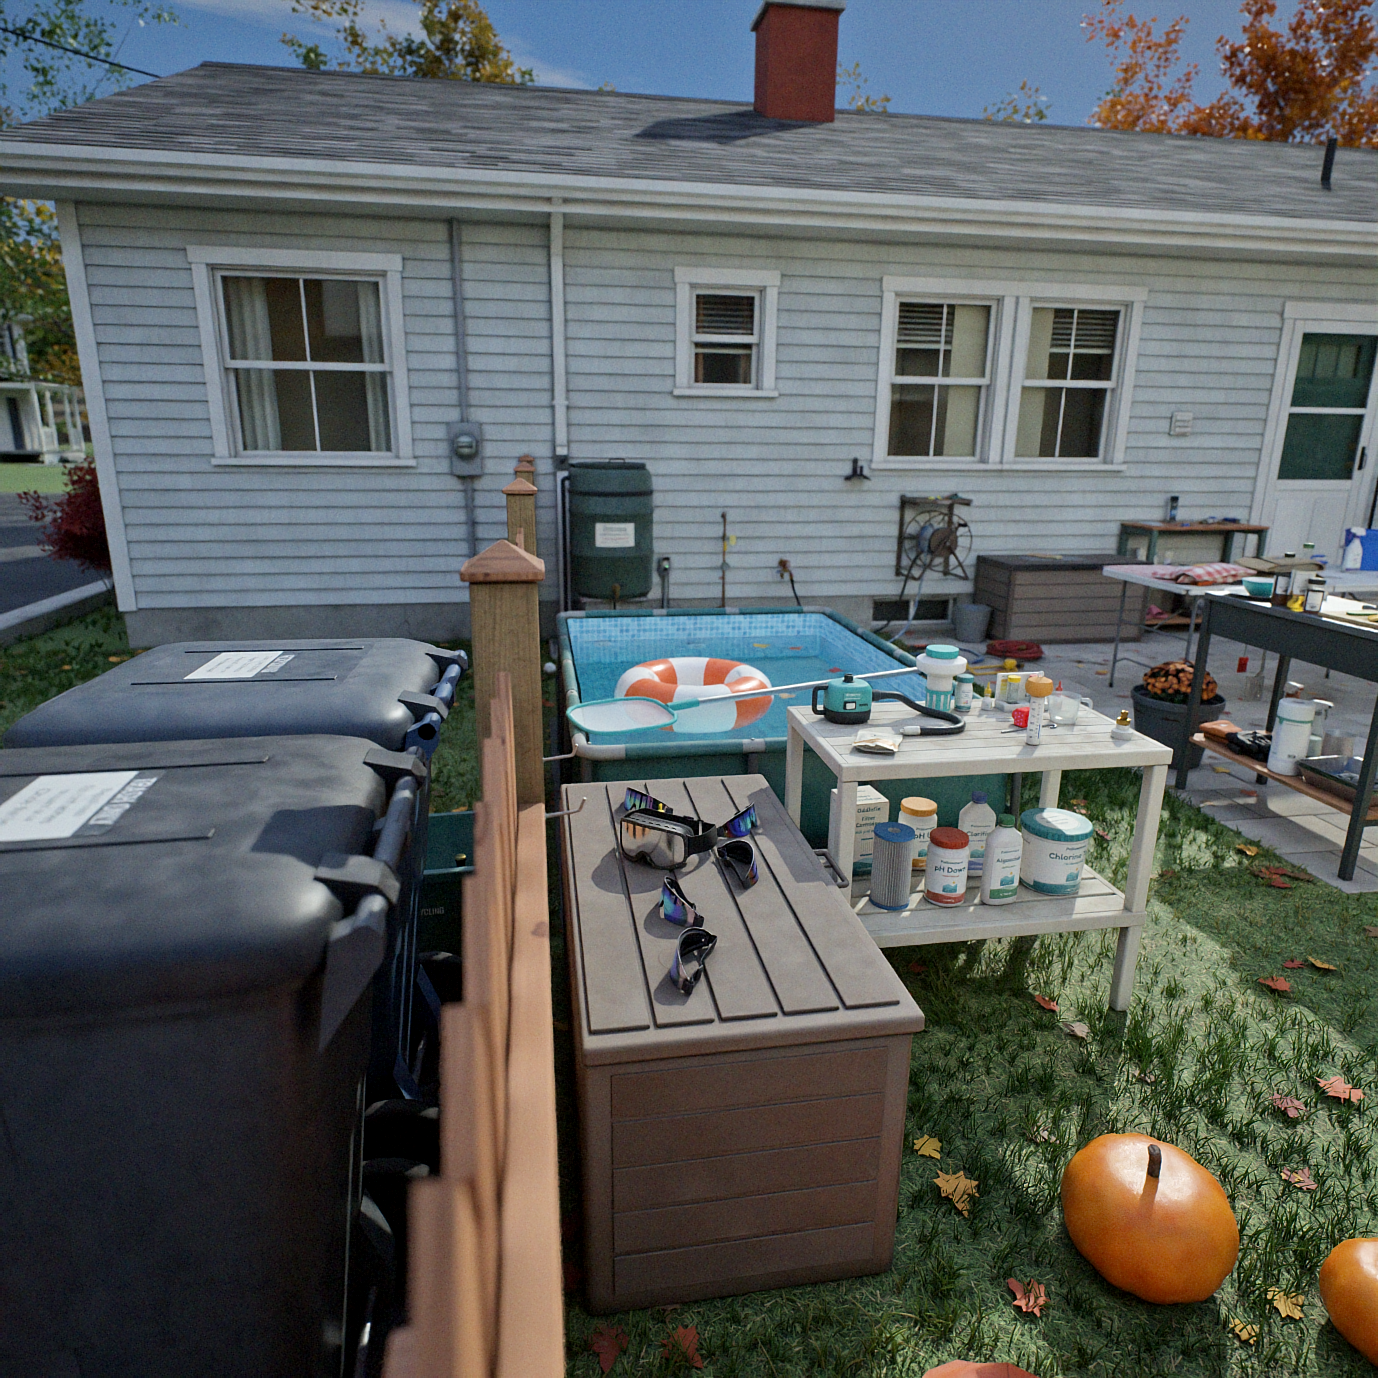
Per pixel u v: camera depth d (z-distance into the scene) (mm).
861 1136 1578
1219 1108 2061
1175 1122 2023
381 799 1237
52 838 985
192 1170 934
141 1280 967
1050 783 2738
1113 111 23233
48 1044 857
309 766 1218
